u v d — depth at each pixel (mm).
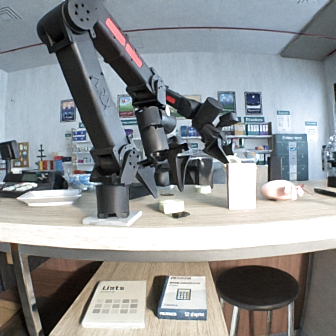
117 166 406
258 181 3242
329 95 5958
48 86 6321
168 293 574
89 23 312
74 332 440
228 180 497
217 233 369
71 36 300
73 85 351
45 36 310
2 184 773
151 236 372
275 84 6133
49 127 6347
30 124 6364
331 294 829
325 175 6150
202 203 581
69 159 5983
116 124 400
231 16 4382
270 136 5798
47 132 6352
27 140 6378
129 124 6264
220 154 672
